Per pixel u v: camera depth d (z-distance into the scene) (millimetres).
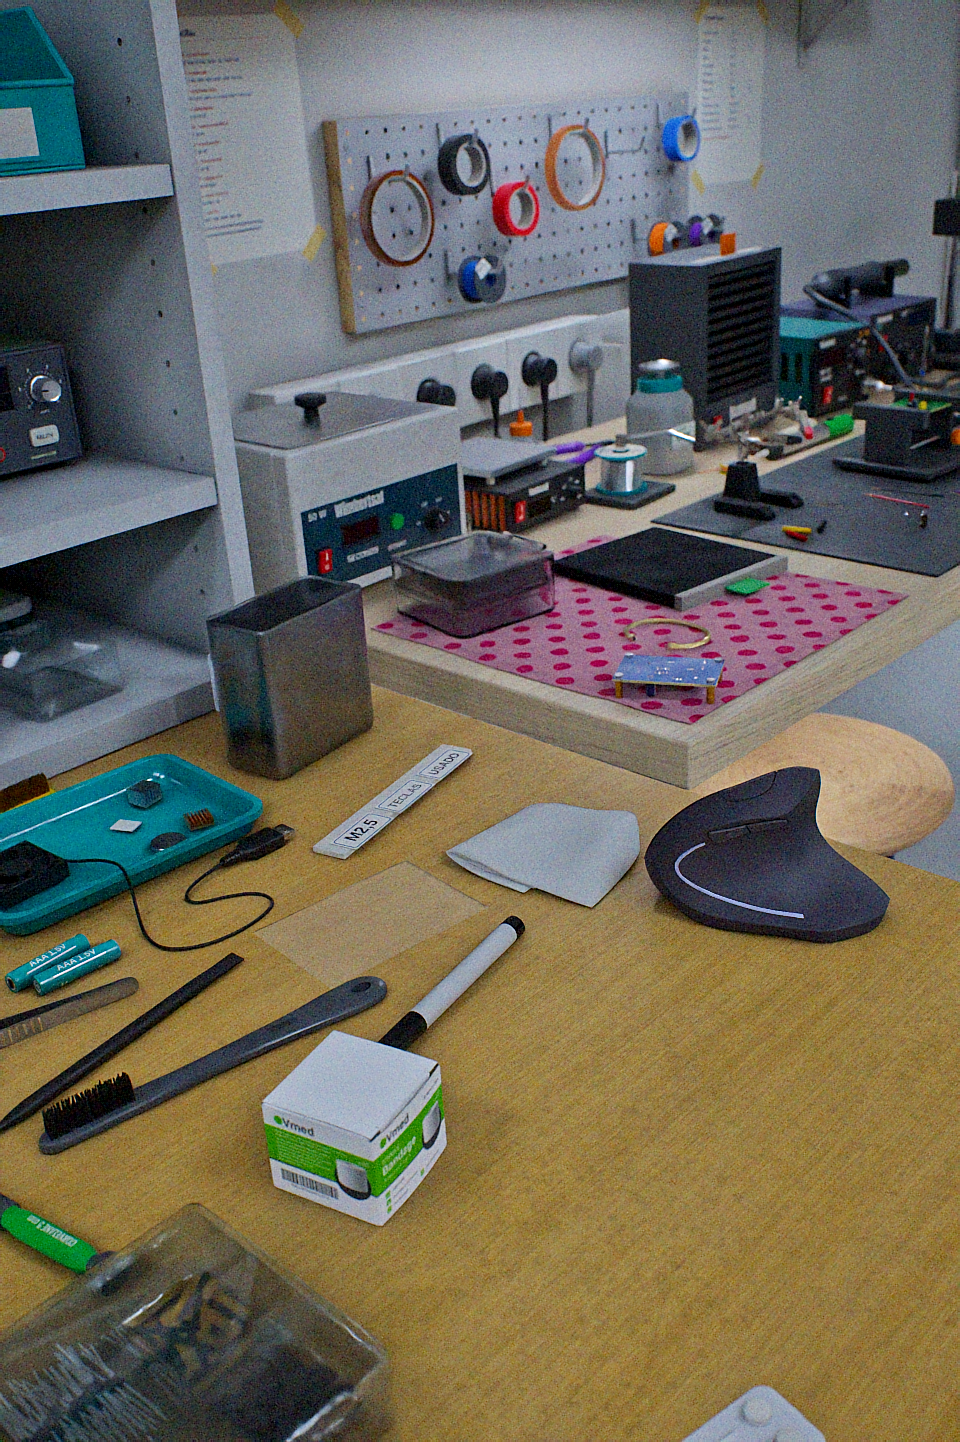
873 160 2136
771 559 1160
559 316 1703
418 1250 514
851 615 1069
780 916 681
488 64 1519
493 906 725
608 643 1046
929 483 1378
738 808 680
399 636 1085
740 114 1864
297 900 742
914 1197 523
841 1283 489
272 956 695
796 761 1450
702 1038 616
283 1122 528
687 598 1094
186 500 924
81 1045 638
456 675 1017
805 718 1543
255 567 1169
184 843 768
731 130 1858
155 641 1047
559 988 656
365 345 1490
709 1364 461
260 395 1381
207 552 973
